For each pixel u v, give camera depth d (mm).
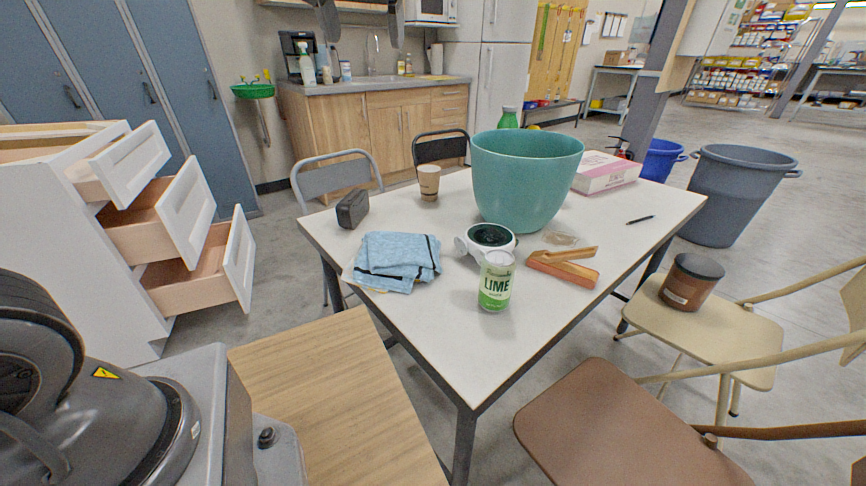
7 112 1506
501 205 805
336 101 2331
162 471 222
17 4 1404
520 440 691
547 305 645
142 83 1742
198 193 1504
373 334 574
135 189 1141
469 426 587
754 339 941
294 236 2233
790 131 5264
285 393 476
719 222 2085
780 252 2163
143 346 1312
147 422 223
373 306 652
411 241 727
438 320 605
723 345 920
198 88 1901
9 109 1506
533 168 718
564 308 639
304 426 436
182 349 1412
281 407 458
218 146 2087
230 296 1409
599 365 854
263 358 528
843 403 1254
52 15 1472
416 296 661
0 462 167
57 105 1590
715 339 938
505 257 584
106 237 1089
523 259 781
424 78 2863
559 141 906
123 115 1749
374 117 2581
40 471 172
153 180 1498
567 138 880
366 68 2945
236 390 341
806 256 2127
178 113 1891
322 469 393
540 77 4636
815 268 2013
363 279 675
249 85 2319
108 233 1104
